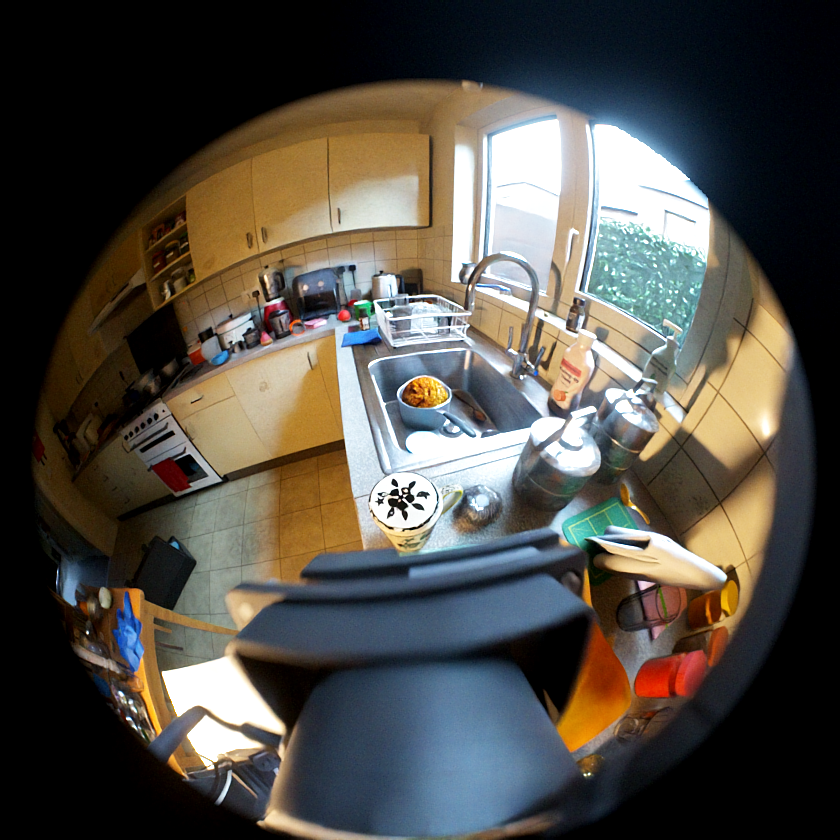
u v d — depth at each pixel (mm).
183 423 971
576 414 275
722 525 202
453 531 366
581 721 117
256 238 608
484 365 739
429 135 344
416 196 693
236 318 918
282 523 1336
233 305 1016
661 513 362
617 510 374
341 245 1016
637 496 394
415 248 1169
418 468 440
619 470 372
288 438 1405
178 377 923
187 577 992
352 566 69
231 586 1042
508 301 698
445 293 1105
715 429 207
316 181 468
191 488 1321
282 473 1584
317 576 67
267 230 601
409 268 1282
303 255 979
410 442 702
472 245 845
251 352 913
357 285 1280
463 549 73
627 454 338
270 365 1014
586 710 125
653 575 180
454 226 746
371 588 54
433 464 445
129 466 873
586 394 536
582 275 471
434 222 864
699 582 103
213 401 993
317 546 1256
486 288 873
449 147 361
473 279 403
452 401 856
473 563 67
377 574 68
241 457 1354
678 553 119
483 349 780
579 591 55
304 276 906
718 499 215
